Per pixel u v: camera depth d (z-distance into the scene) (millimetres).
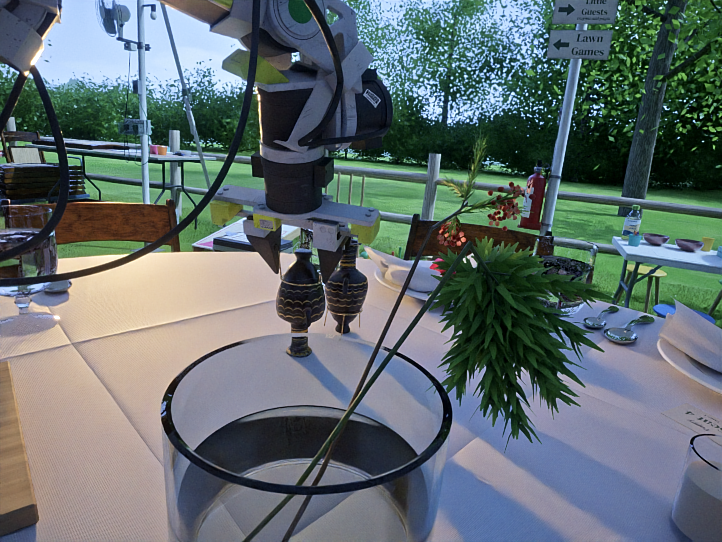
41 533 259
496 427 406
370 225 410
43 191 4819
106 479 306
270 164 390
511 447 379
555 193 2489
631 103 20873
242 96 24209
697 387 509
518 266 253
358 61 365
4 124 305
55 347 479
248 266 843
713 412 457
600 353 583
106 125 20752
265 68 335
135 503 288
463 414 422
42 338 496
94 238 1300
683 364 521
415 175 4166
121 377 434
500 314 244
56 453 325
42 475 303
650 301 3510
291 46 347
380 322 628
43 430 348
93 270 314
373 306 688
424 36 27202
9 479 277
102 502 286
